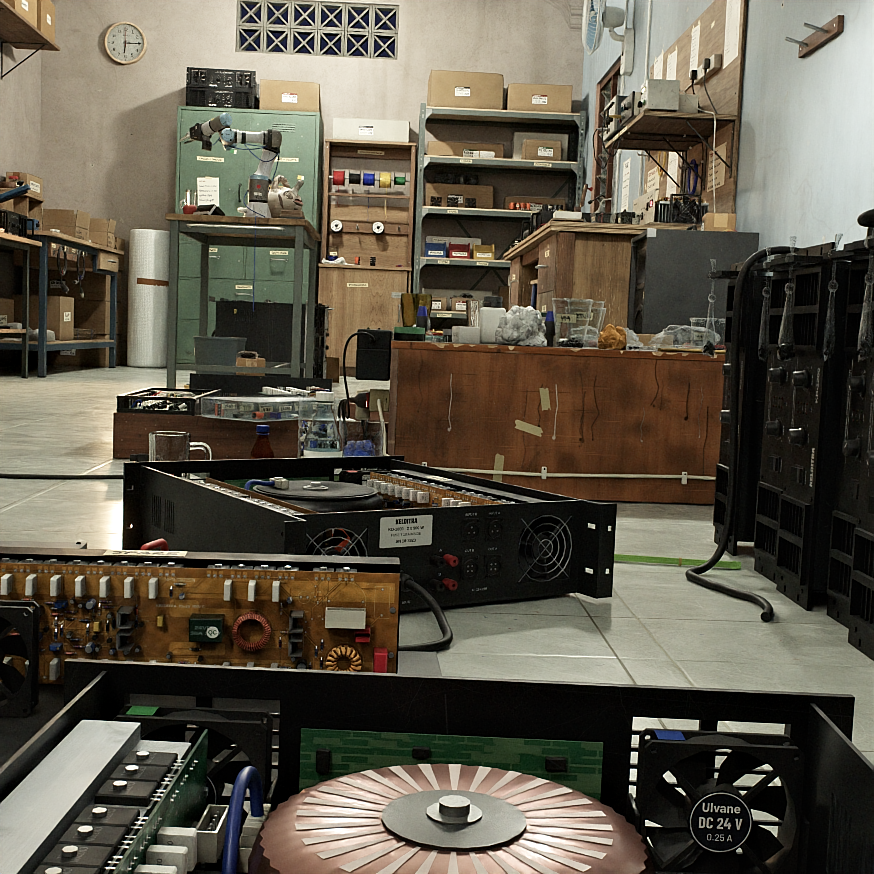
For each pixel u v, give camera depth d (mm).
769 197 4561
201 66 9436
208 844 649
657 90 4984
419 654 1319
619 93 8281
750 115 4854
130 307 9270
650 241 4487
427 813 625
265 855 595
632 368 2693
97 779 633
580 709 778
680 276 4494
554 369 2688
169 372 5459
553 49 9508
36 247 8336
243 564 1194
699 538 2270
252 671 780
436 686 779
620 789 782
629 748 779
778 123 4485
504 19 9476
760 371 2072
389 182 9359
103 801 620
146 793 624
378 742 759
